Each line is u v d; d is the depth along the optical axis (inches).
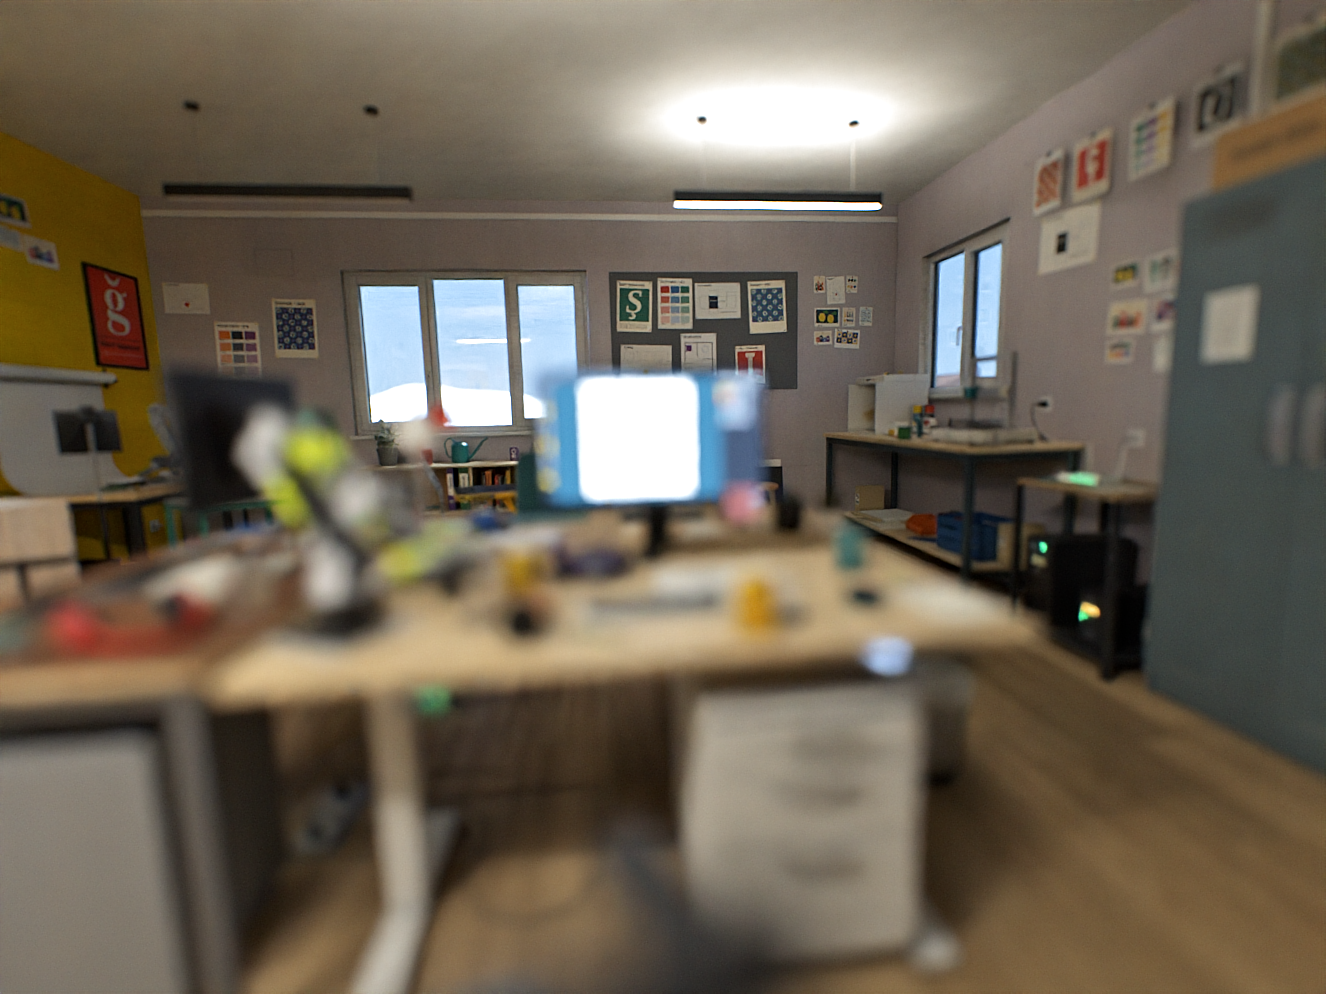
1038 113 134.94
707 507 96.36
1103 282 119.71
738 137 145.02
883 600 50.15
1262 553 77.32
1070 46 110.98
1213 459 82.97
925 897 56.54
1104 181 117.36
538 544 68.23
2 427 129.54
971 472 124.11
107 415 125.84
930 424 169.77
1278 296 74.36
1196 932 52.13
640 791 73.28
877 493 198.12
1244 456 78.99
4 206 132.65
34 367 135.34
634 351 193.20
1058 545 110.09
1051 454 125.92
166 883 43.57
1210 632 84.28
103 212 159.92
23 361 135.69
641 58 111.35
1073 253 126.76
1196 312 84.48
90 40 102.06
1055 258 131.69
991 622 45.58
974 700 93.48
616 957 9.23
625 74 116.53
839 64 114.95
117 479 146.02
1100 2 98.84
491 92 121.84
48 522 98.30
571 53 109.24
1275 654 76.29
